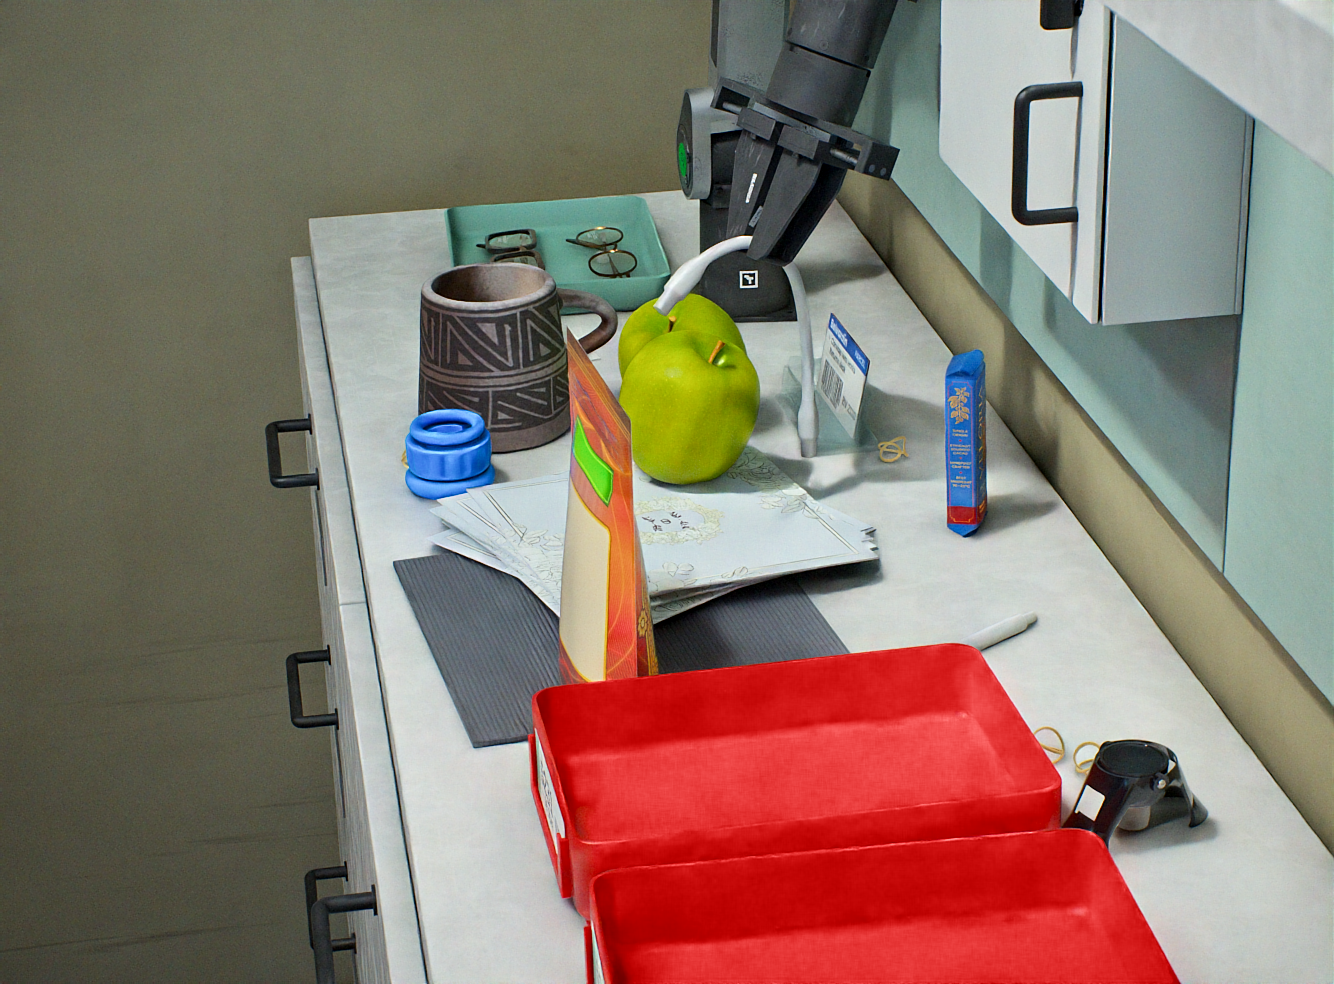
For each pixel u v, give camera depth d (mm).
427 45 2466
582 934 1360
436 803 1481
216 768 2705
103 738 2673
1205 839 1427
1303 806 1457
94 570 2605
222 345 2541
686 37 2502
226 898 2762
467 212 2337
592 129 2520
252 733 2697
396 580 1736
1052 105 1435
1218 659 1565
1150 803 1416
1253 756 1504
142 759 2688
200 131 2462
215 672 2666
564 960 1340
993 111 1546
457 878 1411
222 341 2540
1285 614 1394
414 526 1810
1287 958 1327
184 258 2504
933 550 1754
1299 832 1431
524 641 1644
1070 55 1398
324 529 2026
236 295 2525
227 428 2573
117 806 2703
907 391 2003
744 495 1798
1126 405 1614
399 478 1884
